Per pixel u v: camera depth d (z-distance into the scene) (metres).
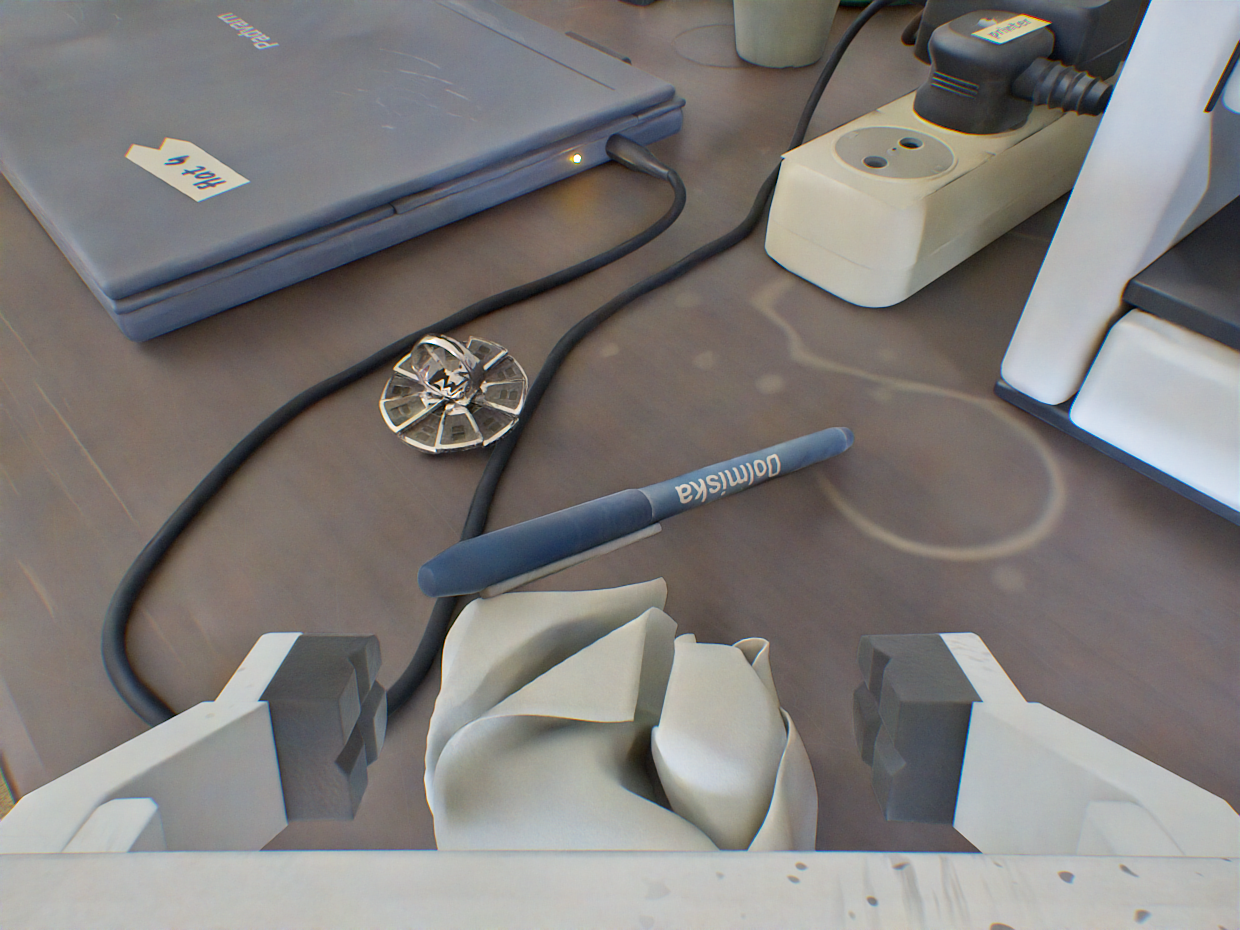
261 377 0.261
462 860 0.069
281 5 0.416
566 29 0.463
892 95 0.403
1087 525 0.219
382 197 0.293
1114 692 0.187
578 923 0.063
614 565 0.210
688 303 0.287
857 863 0.069
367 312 0.284
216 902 0.065
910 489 0.228
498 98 0.343
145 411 0.250
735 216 0.327
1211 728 0.181
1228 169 0.211
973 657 0.110
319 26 0.397
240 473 0.233
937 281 0.296
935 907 0.064
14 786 0.179
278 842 0.165
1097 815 0.083
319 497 0.226
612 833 0.114
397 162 0.305
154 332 0.268
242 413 0.249
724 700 0.126
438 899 0.065
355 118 0.330
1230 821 0.083
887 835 0.165
